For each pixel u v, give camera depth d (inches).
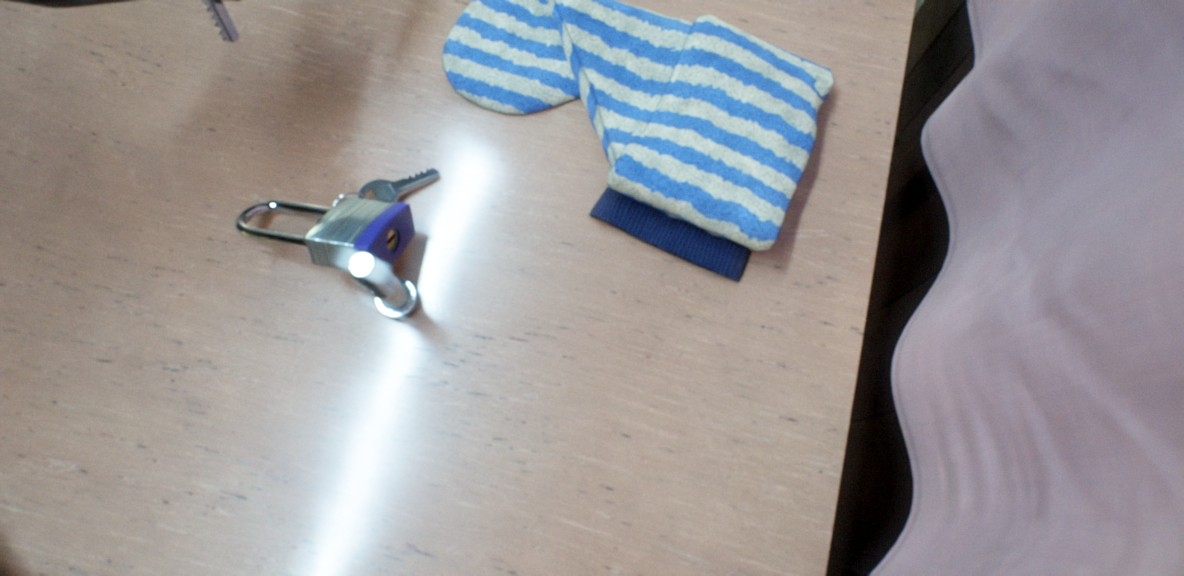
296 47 15.81
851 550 32.00
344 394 13.37
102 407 13.33
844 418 13.14
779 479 12.81
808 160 14.82
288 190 14.71
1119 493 7.76
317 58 15.71
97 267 14.21
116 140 15.11
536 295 13.94
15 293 14.06
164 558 12.49
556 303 13.89
